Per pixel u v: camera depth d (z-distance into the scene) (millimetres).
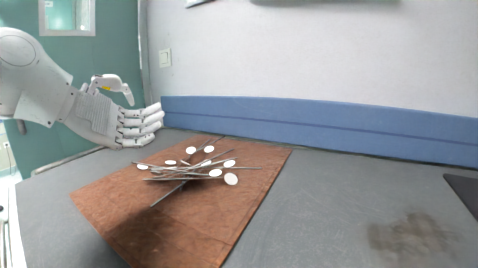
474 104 272
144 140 273
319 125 511
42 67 142
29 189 279
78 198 273
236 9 555
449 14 256
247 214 256
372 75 416
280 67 544
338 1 401
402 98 386
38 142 482
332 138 501
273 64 552
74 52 560
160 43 761
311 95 521
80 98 211
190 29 664
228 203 282
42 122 170
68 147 591
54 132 536
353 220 220
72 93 192
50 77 152
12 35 111
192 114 742
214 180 351
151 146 550
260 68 577
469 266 98
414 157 383
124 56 771
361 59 420
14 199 248
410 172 308
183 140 597
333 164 391
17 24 353
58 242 175
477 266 94
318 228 218
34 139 468
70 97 188
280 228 228
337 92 480
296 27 484
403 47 350
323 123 504
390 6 334
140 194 303
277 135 588
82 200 269
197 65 694
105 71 700
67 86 175
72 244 178
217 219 247
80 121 204
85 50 600
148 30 779
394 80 387
